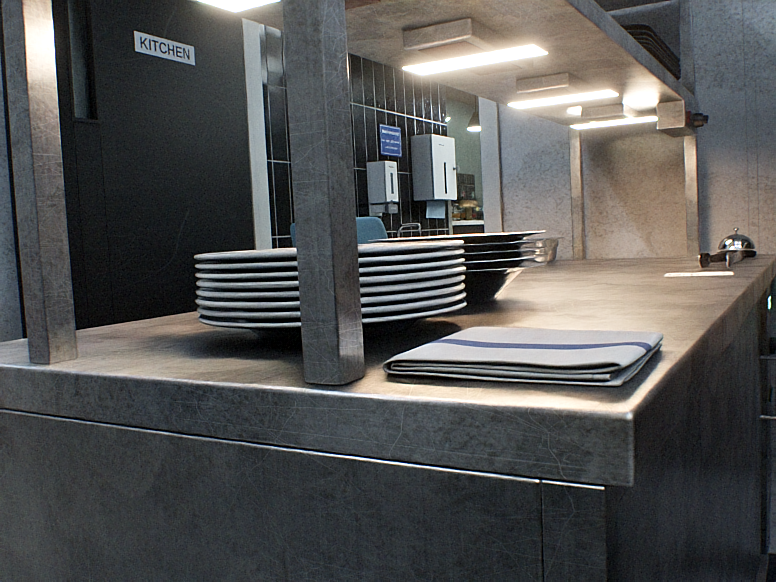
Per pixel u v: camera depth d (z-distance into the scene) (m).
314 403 0.468
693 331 0.625
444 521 0.429
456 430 0.419
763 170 1.861
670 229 1.991
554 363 0.453
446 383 0.466
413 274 0.646
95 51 2.082
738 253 1.521
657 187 1.997
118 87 2.159
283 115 3.024
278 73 2.996
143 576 0.569
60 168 0.637
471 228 8.110
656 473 0.508
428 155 3.905
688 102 1.725
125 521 0.573
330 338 0.475
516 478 0.404
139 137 2.232
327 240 0.469
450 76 1.295
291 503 0.485
